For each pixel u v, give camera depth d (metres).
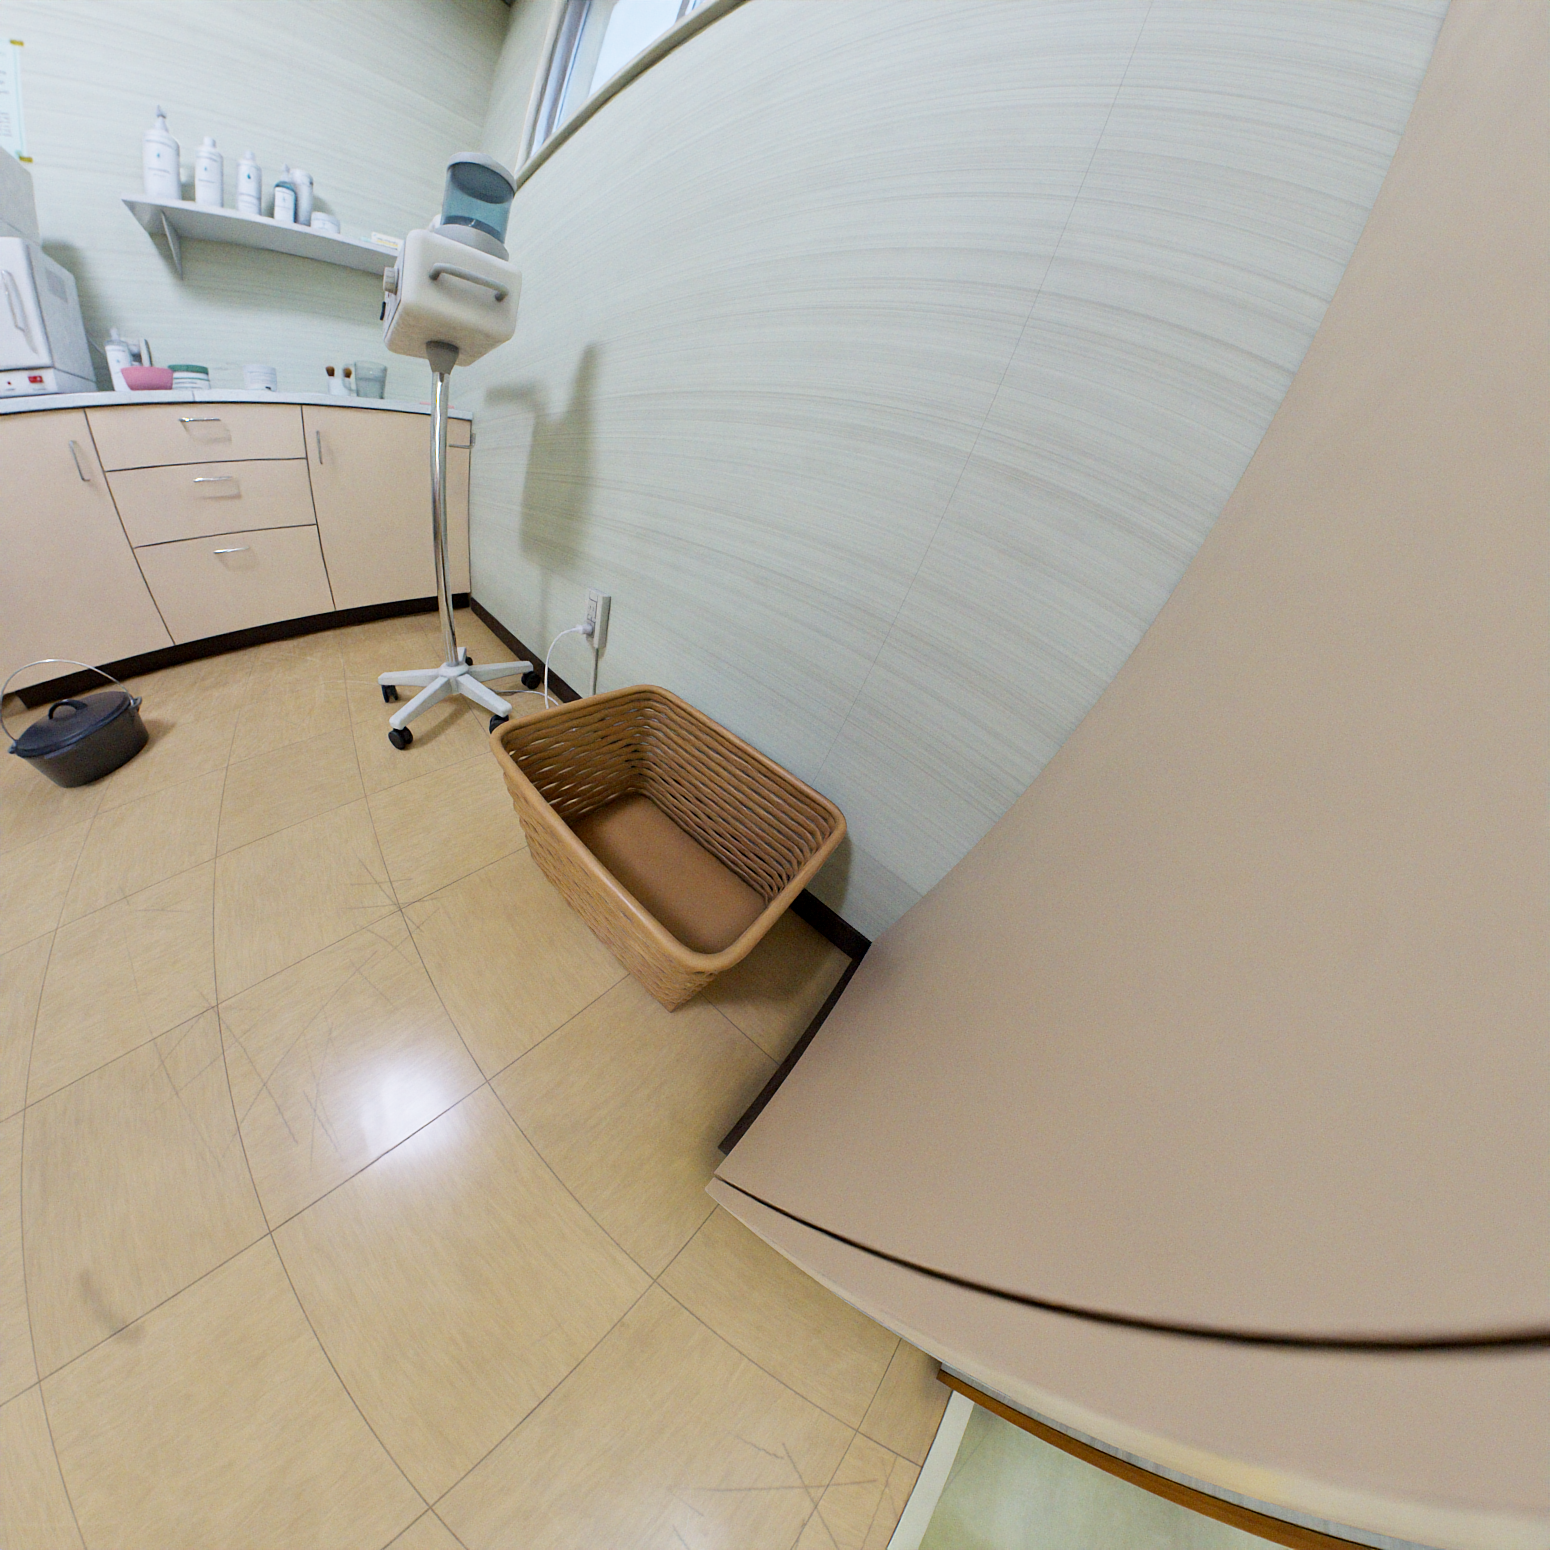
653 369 0.408
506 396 0.664
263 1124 0.168
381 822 0.512
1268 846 0.060
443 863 0.509
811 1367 0.159
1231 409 0.106
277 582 0.659
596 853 0.594
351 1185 0.177
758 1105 0.366
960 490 0.280
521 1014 0.395
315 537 0.685
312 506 0.628
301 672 0.701
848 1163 0.149
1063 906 0.161
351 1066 0.260
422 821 0.548
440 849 0.525
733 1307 0.204
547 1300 0.172
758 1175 0.210
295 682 0.665
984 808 0.391
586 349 0.458
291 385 0.487
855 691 0.447
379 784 0.564
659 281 0.324
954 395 0.238
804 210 0.191
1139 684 0.201
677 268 0.301
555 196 0.302
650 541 0.559
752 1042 0.461
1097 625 0.252
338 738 0.599
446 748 0.696
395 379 0.717
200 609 0.500
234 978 0.244
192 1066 0.156
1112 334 0.132
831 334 0.266
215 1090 0.158
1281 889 0.050
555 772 0.538
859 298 0.229
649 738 0.662
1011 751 0.350
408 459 0.765
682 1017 0.464
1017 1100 0.097
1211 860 0.081
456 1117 0.276
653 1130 0.340
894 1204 0.100
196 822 0.330
